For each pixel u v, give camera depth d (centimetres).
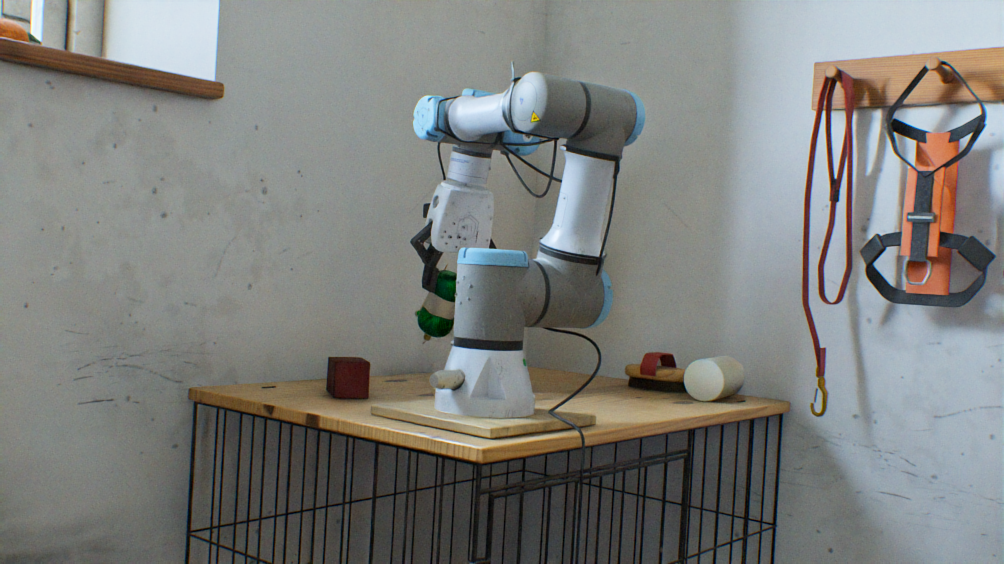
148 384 146.0
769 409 167.7
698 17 189.0
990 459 155.3
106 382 141.0
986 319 156.2
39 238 132.9
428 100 143.2
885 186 166.5
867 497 166.9
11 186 129.8
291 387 154.5
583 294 135.6
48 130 133.0
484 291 128.0
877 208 167.2
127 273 142.6
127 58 167.2
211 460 154.7
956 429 158.5
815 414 166.3
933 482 160.4
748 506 166.5
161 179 145.9
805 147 175.3
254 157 157.9
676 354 189.9
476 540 114.4
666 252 191.9
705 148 187.3
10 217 129.9
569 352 205.3
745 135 182.4
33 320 132.8
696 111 188.7
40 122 132.2
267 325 161.4
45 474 135.1
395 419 129.3
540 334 210.0
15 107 129.7
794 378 175.3
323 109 167.8
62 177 134.8
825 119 167.4
